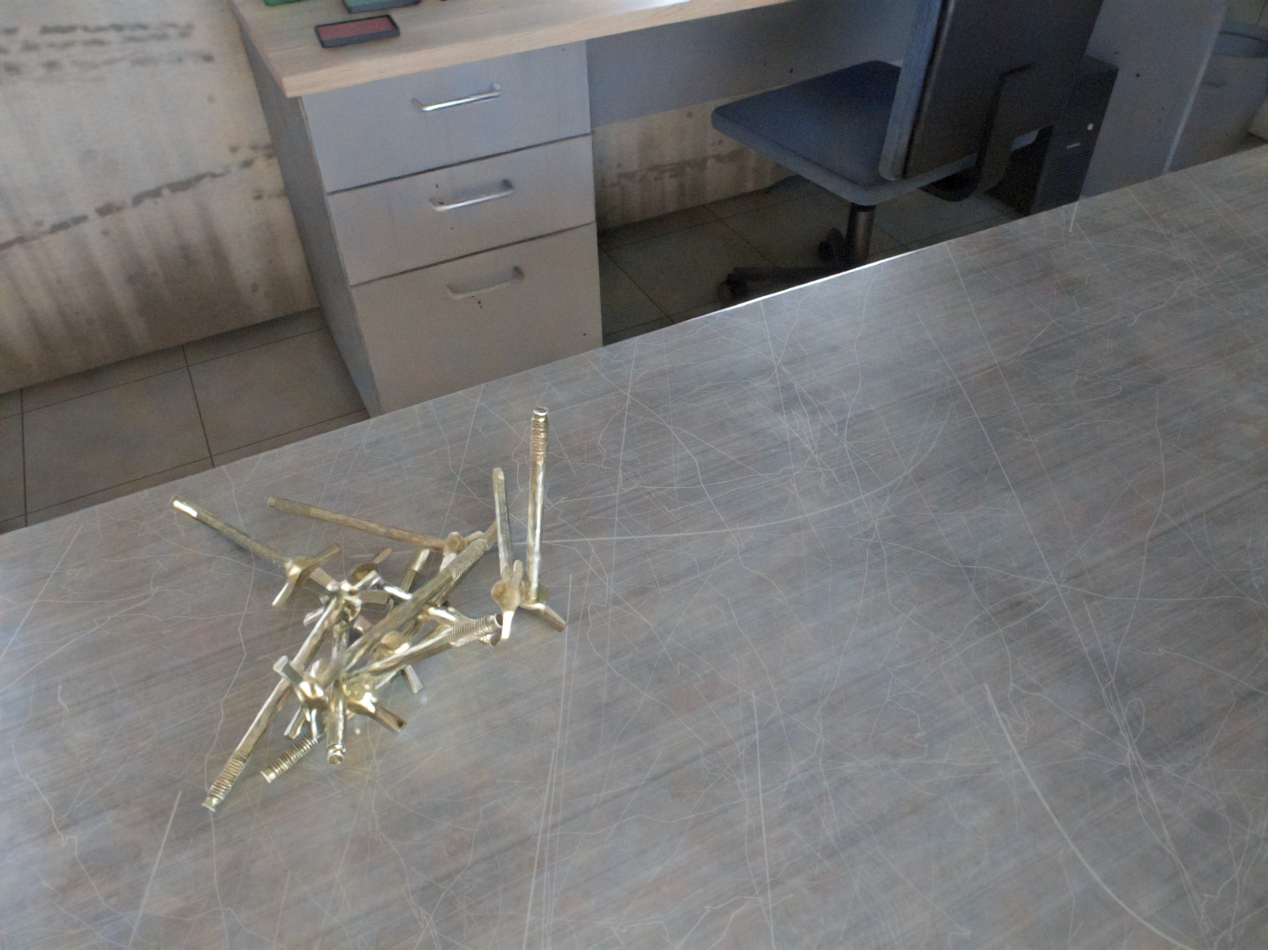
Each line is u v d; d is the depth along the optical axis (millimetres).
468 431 438
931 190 1699
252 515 401
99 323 1965
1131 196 593
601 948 270
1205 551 375
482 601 364
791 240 2344
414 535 375
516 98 1408
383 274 1485
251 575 376
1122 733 316
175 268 1968
